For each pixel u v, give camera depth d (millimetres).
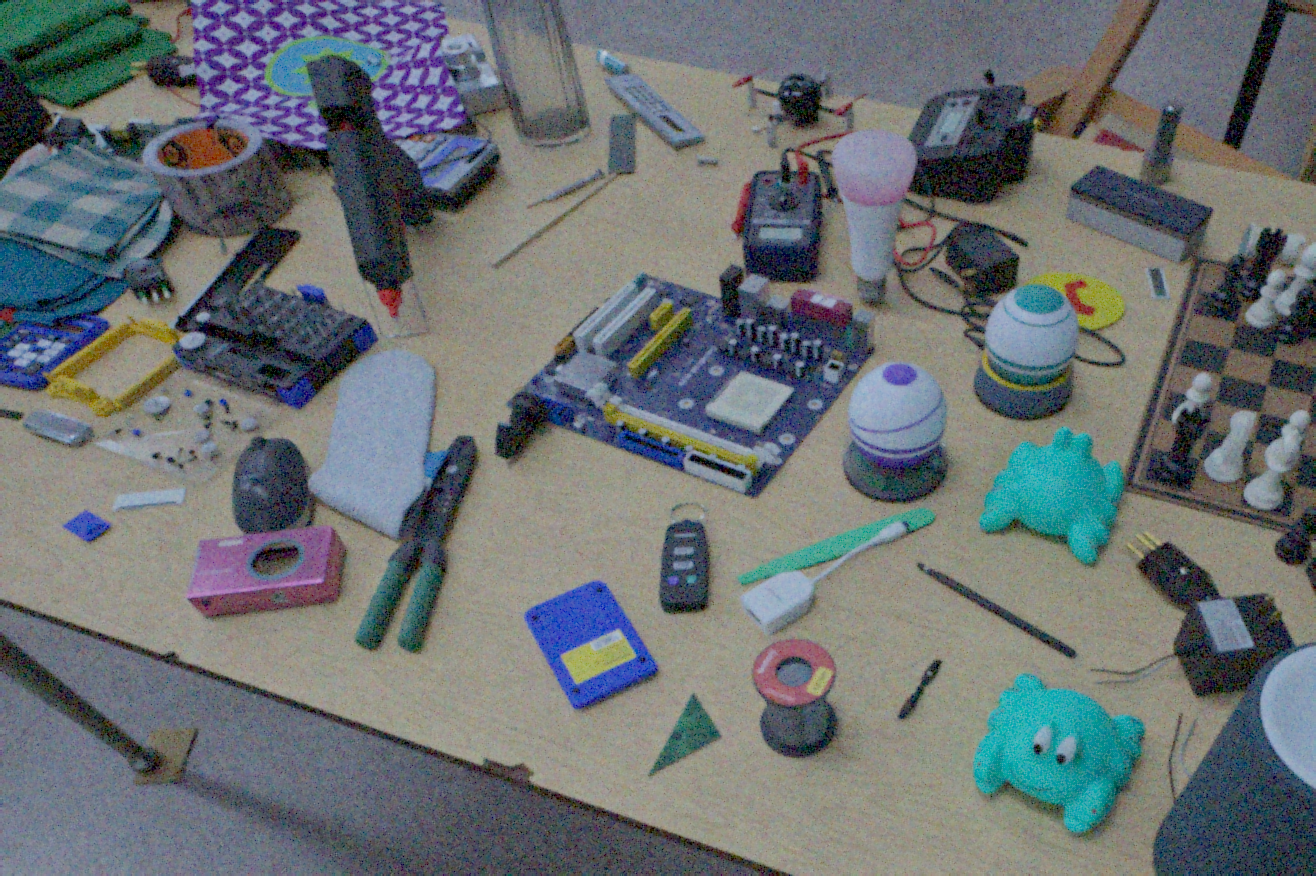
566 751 594
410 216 870
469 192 905
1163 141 889
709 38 2620
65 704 1274
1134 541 683
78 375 777
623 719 606
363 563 674
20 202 836
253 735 1470
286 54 1025
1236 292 808
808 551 676
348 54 1028
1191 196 909
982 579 664
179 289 836
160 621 648
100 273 830
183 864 1360
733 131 970
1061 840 563
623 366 779
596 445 734
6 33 1001
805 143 871
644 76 1028
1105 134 1280
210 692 1511
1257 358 783
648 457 725
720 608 652
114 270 830
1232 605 593
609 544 682
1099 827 567
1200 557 675
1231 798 438
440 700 614
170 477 718
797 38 2620
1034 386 729
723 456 713
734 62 2551
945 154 873
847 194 727
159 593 660
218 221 862
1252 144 2338
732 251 864
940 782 583
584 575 667
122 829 1388
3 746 1461
